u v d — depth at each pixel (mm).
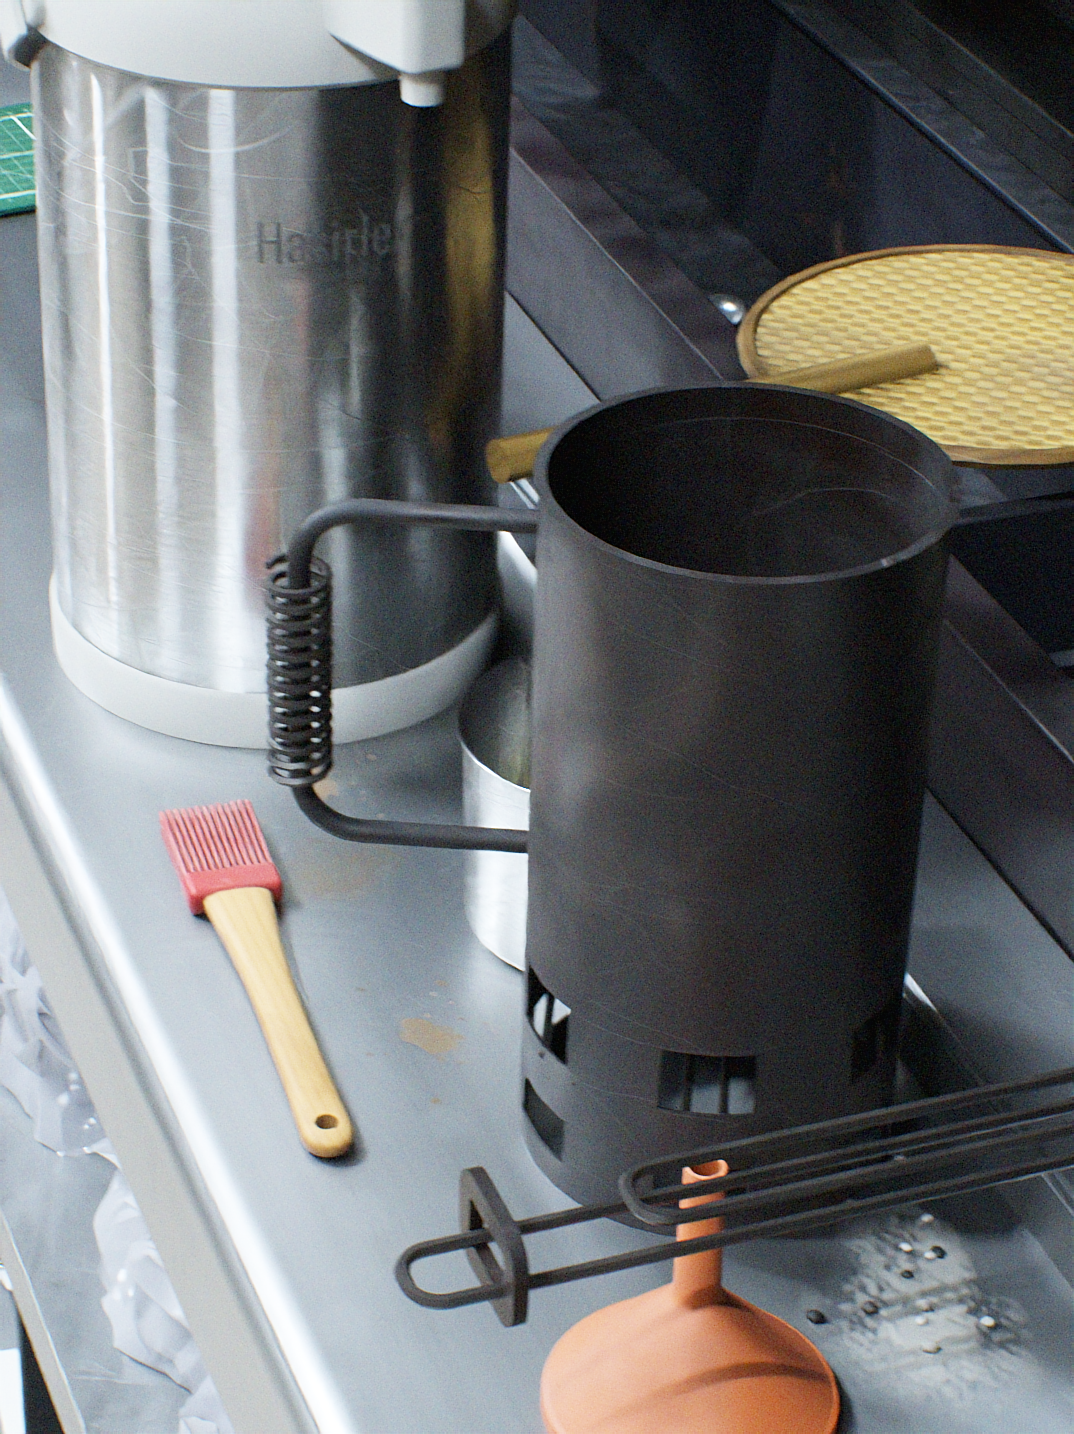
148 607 1387
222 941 1293
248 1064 1231
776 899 1088
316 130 1271
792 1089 1131
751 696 1048
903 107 1727
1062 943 1257
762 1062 1121
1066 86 1672
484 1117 1210
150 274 1308
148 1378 1797
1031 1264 1152
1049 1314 1133
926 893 1282
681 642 1042
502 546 1550
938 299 1522
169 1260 1240
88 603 1413
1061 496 1437
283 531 1356
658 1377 1059
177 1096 1219
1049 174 1651
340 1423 1082
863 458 1131
